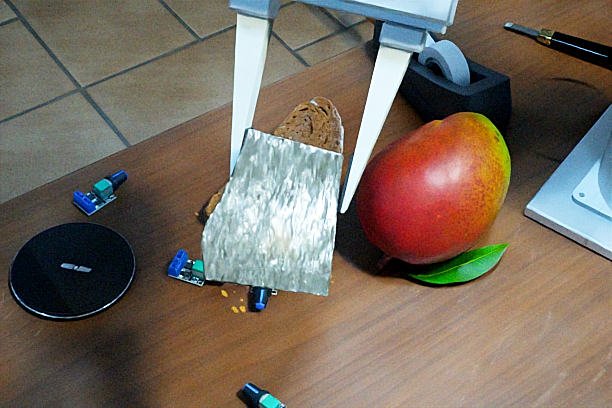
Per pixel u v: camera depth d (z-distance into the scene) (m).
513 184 0.933
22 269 0.847
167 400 0.776
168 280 0.851
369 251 0.877
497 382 0.793
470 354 0.810
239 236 0.538
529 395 0.786
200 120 0.979
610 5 1.113
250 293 0.844
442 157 0.804
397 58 0.545
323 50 2.212
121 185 0.921
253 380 0.789
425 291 0.850
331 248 0.554
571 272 0.867
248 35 0.556
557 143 0.970
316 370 0.797
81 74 2.142
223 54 2.195
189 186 0.922
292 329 0.822
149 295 0.841
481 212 0.812
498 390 0.789
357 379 0.792
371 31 2.259
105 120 2.055
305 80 1.020
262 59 0.566
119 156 0.945
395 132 0.974
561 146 0.967
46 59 2.171
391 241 0.813
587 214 0.893
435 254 0.820
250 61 0.558
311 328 0.823
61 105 2.078
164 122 2.053
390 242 0.815
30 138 2.013
